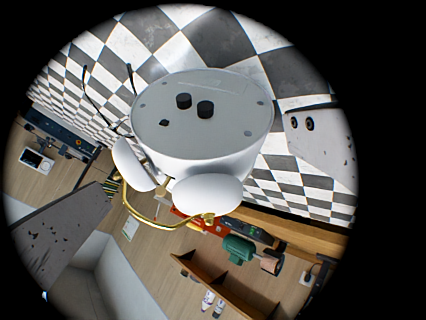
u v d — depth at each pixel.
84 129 0.670
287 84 0.121
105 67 0.208
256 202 0.491
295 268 0.938
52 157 2.222
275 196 0.369
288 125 0.054
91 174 2.619
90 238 2.745
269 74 0.121
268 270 0.797
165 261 1.748
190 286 1.398
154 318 1.469
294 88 0.120
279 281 0.966
